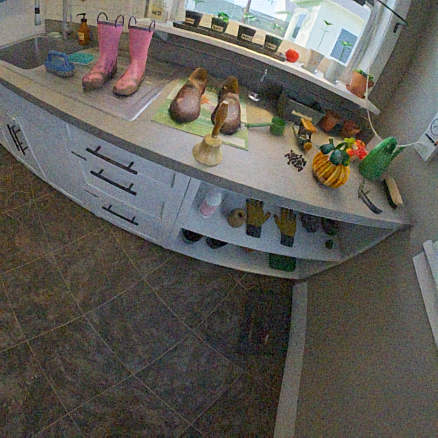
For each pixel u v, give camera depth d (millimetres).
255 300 783
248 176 440
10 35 768
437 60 383
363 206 415
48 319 417
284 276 837
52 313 456
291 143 604
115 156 550
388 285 313
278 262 891
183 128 528
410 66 569
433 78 412
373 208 398
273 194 411
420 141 436
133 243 955
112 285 718
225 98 611
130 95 611
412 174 458
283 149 565
